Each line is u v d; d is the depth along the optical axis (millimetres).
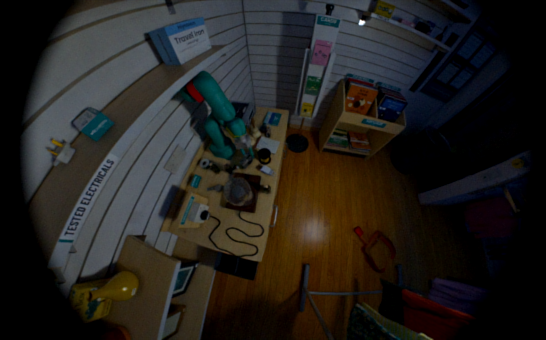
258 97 1661
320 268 1084
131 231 346
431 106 1240
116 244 281
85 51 149
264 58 1195
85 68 163
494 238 749
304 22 855
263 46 1087
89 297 119
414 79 986
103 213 252
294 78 1347
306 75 951
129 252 296
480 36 447
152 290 249
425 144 1222
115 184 296
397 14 613
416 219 1302
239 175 685
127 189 340
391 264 1049
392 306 508
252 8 802
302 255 1157
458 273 832
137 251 303
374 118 1107
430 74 946
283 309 875
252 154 709
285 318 828
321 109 1656
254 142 835
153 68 367
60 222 85
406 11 575
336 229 1295
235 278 1014
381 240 1203
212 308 836
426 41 675
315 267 1091
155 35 268
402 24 568
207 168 728
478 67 634
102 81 213
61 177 122
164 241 513
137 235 368
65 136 153
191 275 499
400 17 621
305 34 940
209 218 583
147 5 242
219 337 690
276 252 1169
